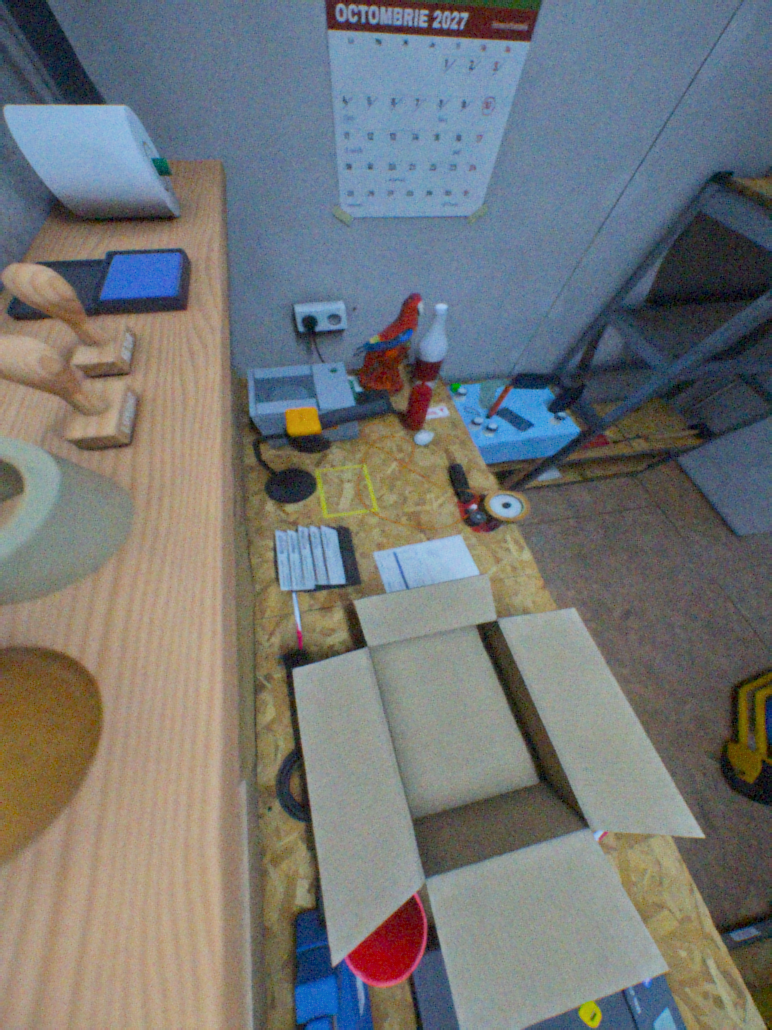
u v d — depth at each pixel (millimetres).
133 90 435
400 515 733
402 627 501
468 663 582
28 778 103
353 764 403
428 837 437
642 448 1387
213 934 106
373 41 427
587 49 464
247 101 461
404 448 831
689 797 1147
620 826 391
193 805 122
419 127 514
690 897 447
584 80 493
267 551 680
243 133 491
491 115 514
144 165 310
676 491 1809
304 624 610
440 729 531
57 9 371
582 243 749
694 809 1131
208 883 112
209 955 104
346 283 752
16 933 105
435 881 375
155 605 158
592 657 458
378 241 673
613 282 870
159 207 347
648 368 1317
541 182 616
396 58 444
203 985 101
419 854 412
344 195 585
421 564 676
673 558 1605
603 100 519
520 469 1458
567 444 1236
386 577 660
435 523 726
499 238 707
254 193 563
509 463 1379
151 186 325
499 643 551
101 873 113
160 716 136
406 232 665
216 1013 99
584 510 1728
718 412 1653
